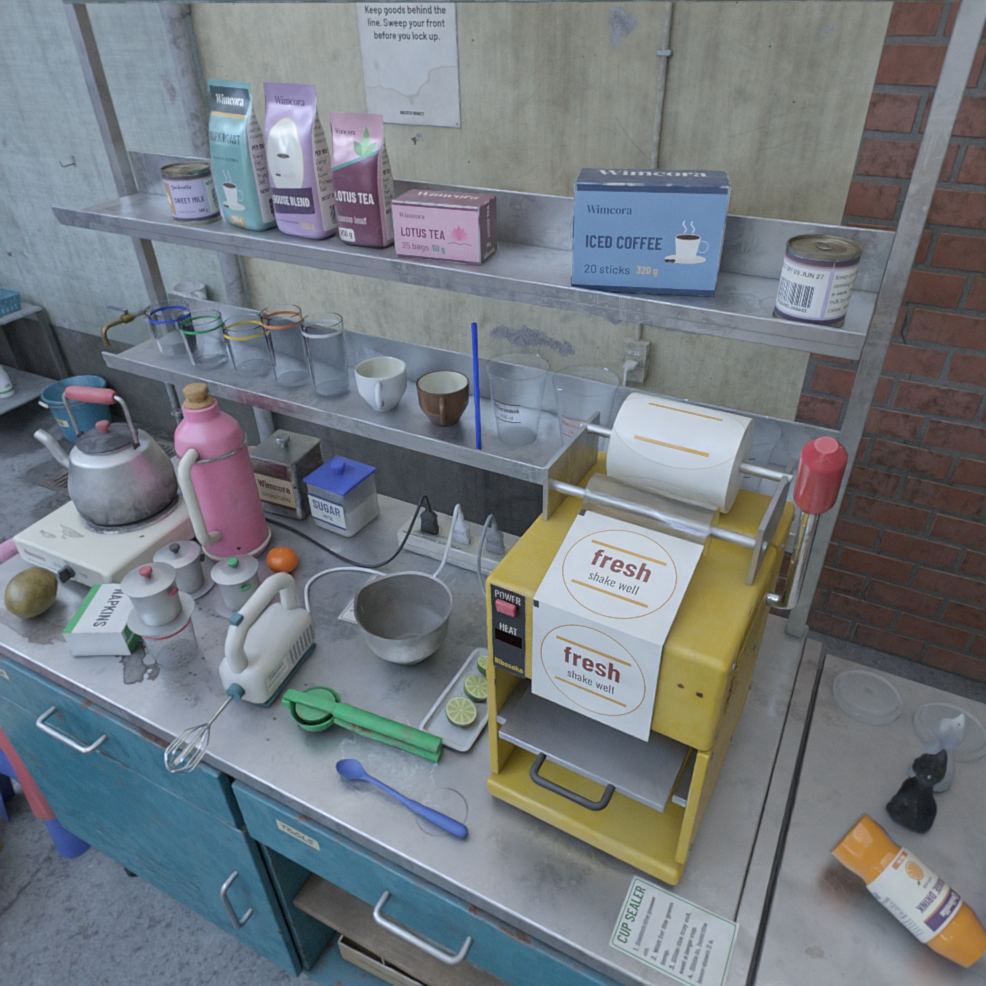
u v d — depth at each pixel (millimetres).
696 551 726
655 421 789
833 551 2169
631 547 742
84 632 1136
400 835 914
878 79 1556
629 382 2199
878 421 1917
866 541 2106
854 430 957
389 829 921
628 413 802
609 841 863
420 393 1130
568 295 881
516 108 1938
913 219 809
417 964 1167
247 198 1111
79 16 1201
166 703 1087
